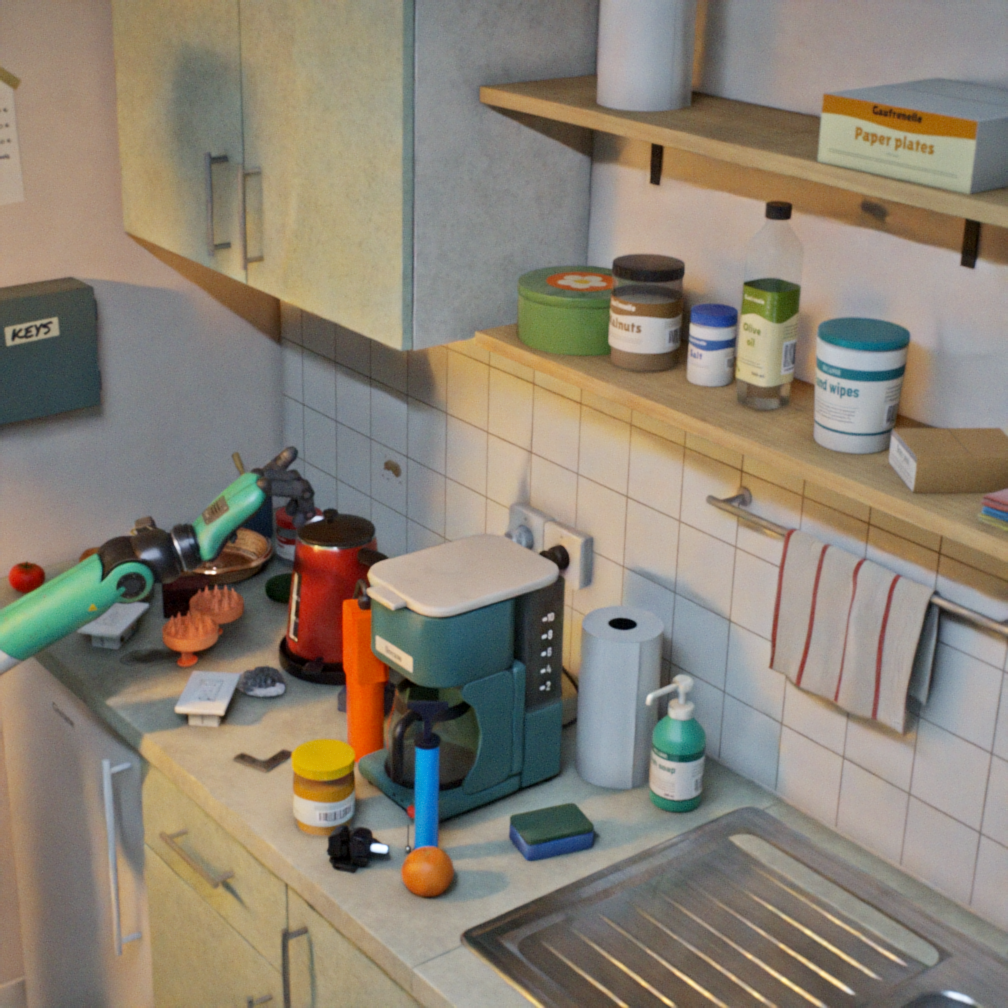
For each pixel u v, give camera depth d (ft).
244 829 7.560
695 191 7.487
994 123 5.548
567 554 8.534
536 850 7.298
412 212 7.463
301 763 7.369
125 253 9.731
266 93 8.074
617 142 7.812
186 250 9.014
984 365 6.480
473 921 6.923
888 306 6.782
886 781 7.279
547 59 7.633
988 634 6.691
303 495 7.902
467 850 7.383
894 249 6.701
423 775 7.132
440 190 7.493
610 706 7.713
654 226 7.735
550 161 7.817
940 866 7.138
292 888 7.384
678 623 8.123
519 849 7.368
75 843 9.464
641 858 7.334
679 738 7.555
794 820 7.649
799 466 6.356
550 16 7.572
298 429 10.539
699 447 7.759
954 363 6.588
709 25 7.221
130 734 8.345
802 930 6.934
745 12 7.050
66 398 9.481
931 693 6.982
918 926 6.939
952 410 6.641
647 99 6.868
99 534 10.174
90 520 10.109
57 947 10.053
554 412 8.530
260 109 8.145
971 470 6.051
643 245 7.818
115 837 8.981
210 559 7.785
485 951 6.726
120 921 9.174
